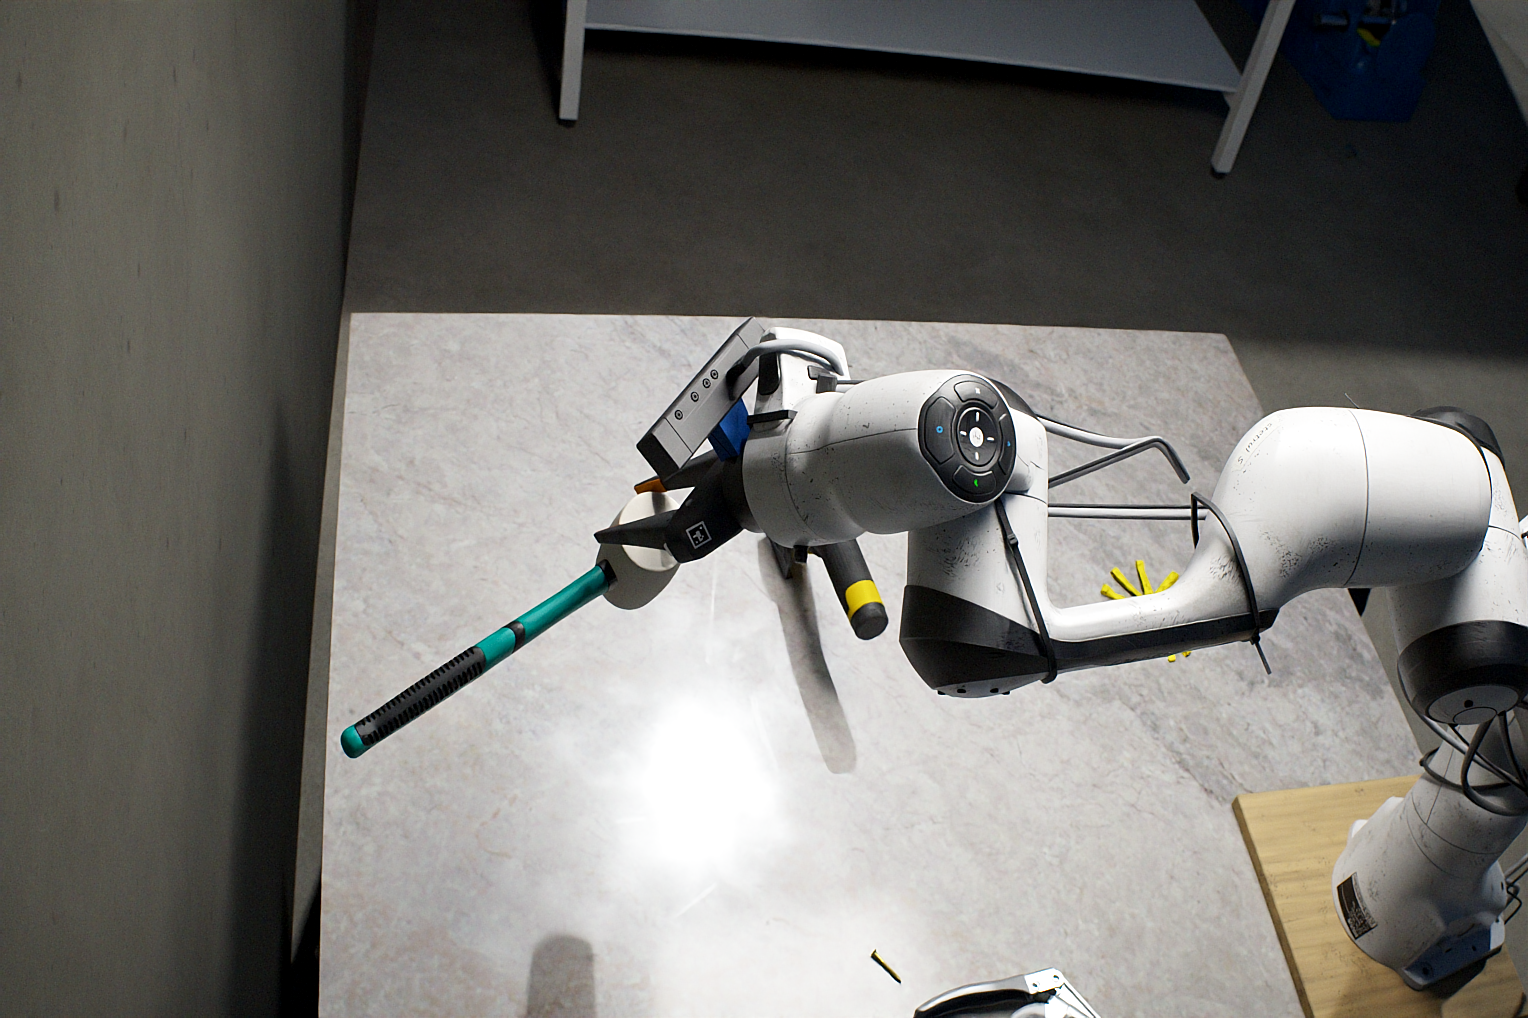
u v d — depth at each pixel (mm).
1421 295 3564
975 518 883
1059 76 3920
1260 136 3929
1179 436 1878
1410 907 1335
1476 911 1342
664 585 1139
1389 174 3949
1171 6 3819
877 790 1444
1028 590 877
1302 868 1442
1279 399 3160
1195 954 1377
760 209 3265
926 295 3166
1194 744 1548
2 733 731
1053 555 1697
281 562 1936
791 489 891
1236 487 894
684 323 1850
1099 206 3526
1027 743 1513
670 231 3157
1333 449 872
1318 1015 1332
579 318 1822
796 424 895
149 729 1103
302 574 2185
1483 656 904
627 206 3190
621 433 1704
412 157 3183
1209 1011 1338
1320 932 1394
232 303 1504
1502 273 3729
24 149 757
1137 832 1462
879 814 1426
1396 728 1612
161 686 1152
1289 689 1624
